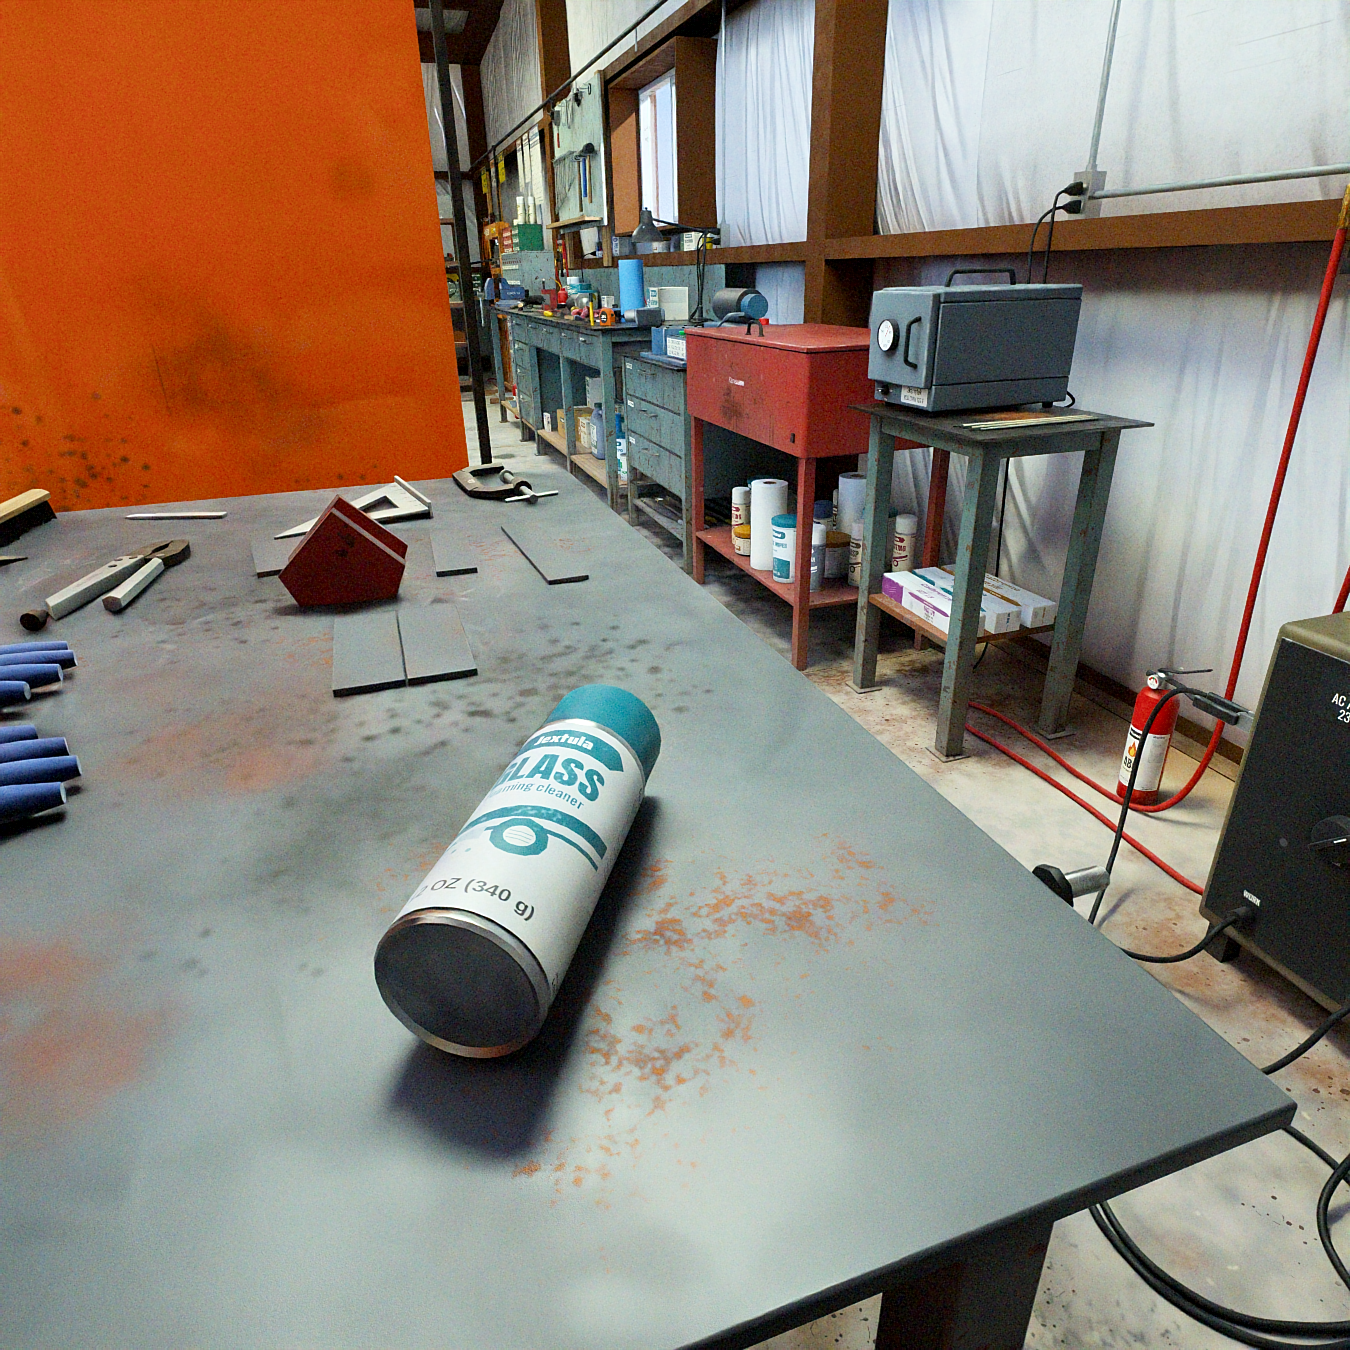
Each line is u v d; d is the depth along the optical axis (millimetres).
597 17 5825
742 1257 264
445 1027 329
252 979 373
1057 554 2589
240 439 1826
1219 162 1947
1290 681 1316
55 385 1684
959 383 2052
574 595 808
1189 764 2154
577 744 415
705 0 3784
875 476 2300
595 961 378
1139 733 1930
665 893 419
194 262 1681
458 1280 259
